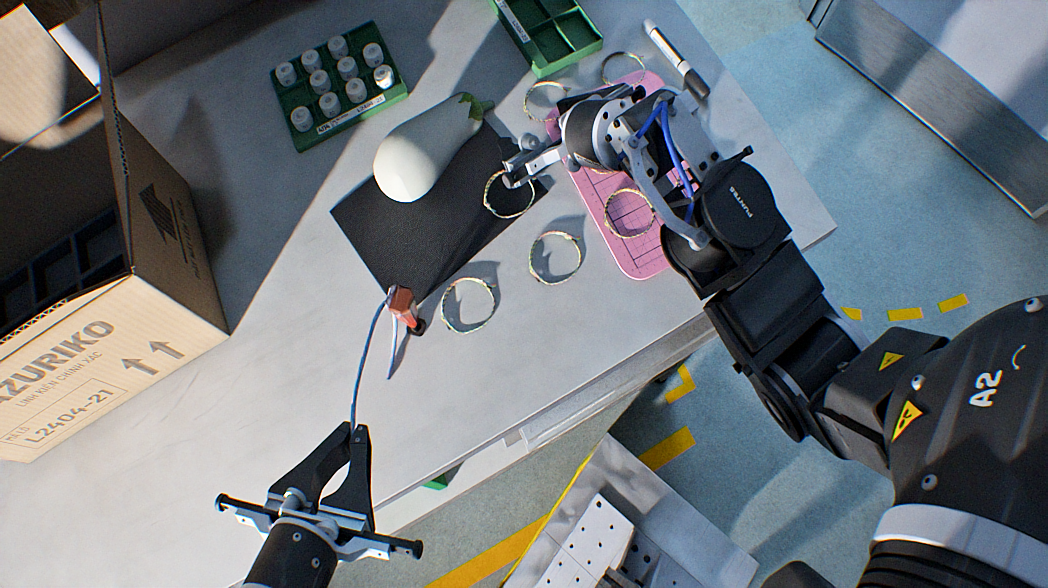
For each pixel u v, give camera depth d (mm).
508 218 637
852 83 1703
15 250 564
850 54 1696
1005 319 199
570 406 646
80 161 538
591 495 848
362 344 591
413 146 583
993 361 191
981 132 1506
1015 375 177
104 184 580
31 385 451
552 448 1333
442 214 639
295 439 557
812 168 1593
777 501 1285
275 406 569
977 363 199
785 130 1637
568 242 629
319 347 590
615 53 717
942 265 1488
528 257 624
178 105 703
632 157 387
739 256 377
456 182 653
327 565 365
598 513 830
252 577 335
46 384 464
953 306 1445
